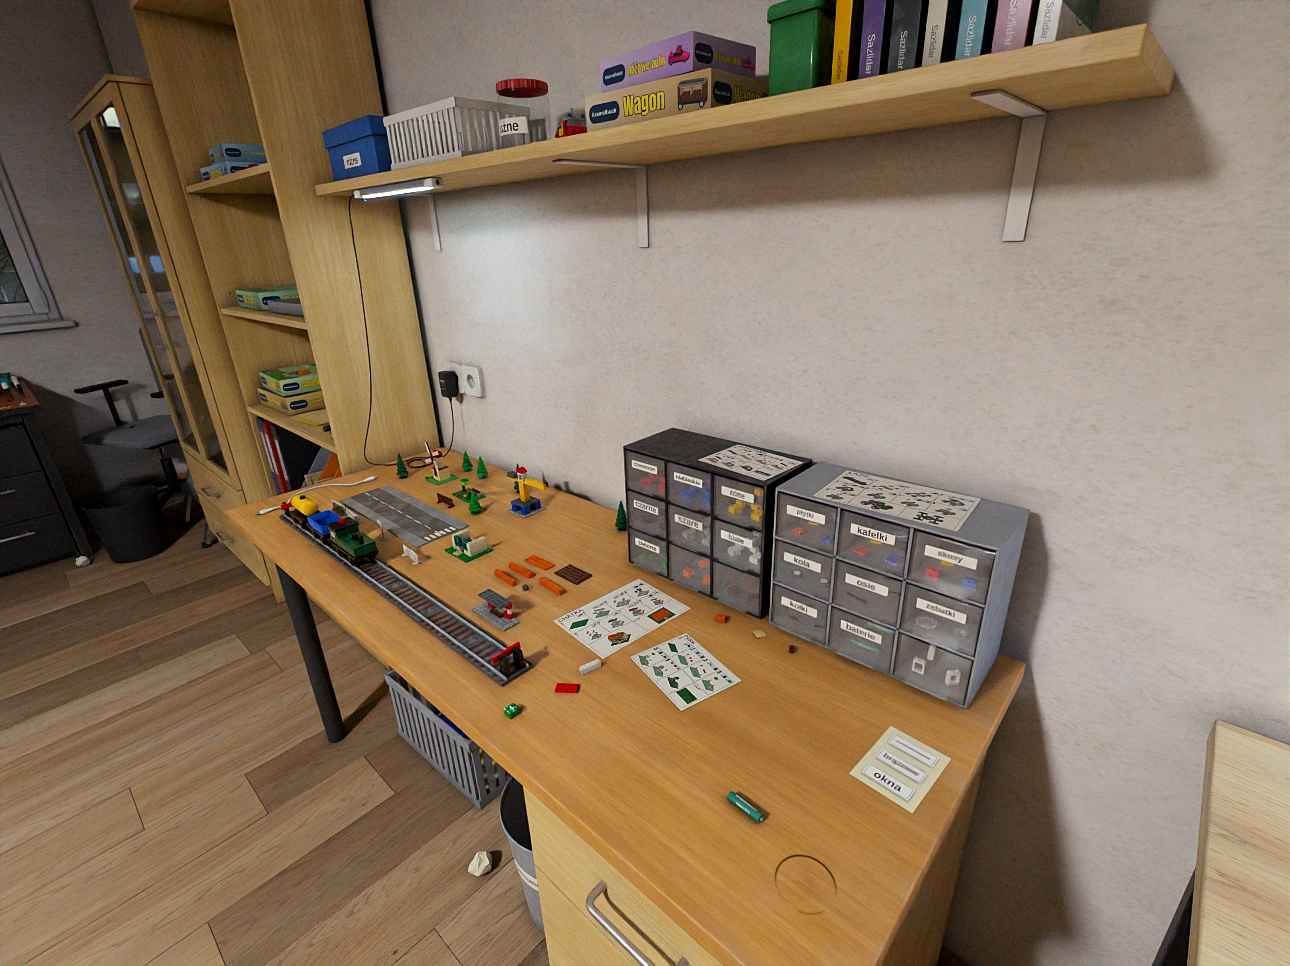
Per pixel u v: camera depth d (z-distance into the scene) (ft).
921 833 2.107
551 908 2.920
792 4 2.304
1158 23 2.033
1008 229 2.473
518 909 4.295
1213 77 1.987
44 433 10.862
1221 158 2.029
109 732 6.025
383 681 6.574
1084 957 3.221
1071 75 1.714
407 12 4.654
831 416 3.271
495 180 4.198
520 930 4.165
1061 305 2.443
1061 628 2.808
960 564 2.453
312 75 4.732
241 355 7.012
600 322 4.247
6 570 8.895
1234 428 2.206
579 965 2.896
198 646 7.274
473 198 4.791
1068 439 2.565
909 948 2.666
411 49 4.756
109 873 4.656
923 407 2.930
